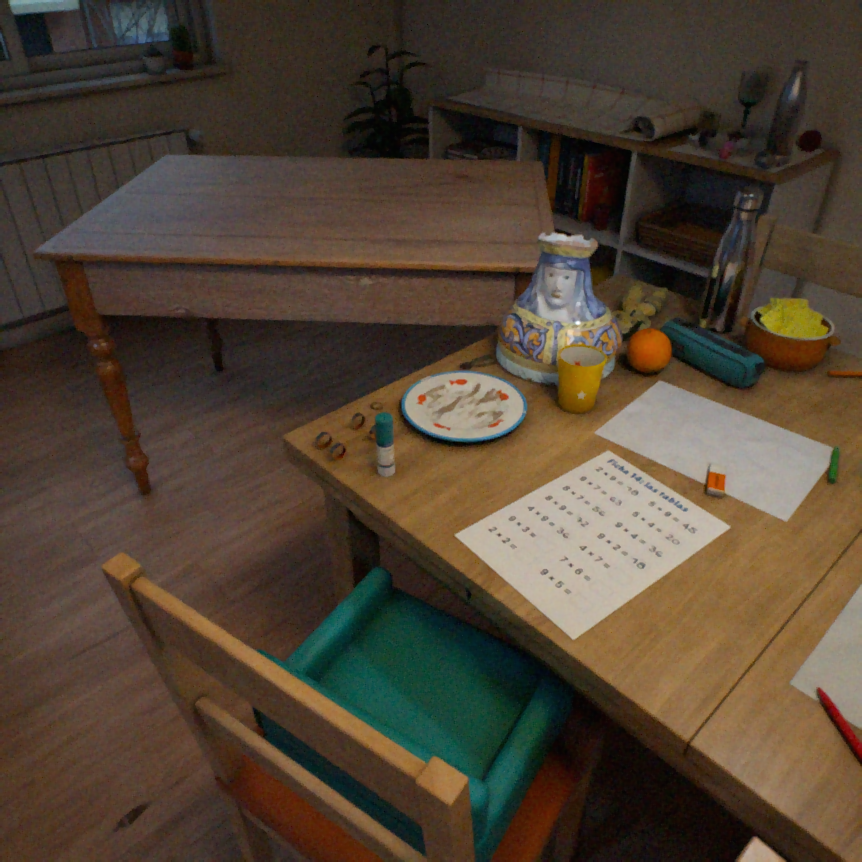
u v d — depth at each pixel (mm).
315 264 1624
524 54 3068
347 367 2748
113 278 1717
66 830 1357
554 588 856
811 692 741
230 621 1760
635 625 813
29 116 2597
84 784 1429
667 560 893
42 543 1980
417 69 3547
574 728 1009
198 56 3003
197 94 2978
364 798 858
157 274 1702
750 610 830
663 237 2615
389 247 1674
